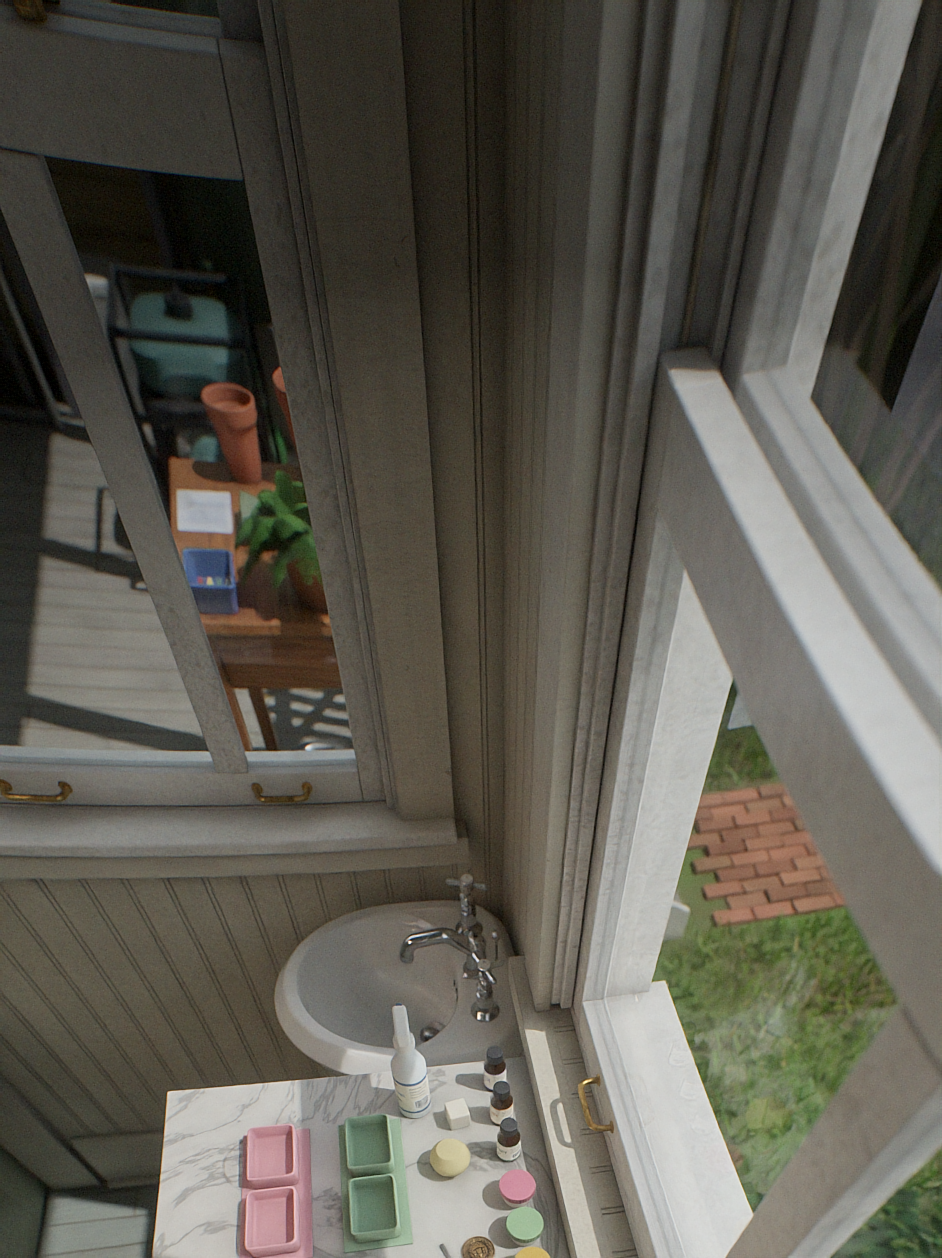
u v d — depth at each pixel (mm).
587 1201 907
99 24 800
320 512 999
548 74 674
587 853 847
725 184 537
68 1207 1979
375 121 792
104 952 1423
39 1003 1507
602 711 729
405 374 892
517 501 915
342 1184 970
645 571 621
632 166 525
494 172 833
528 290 783
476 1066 1084
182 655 1092
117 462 955
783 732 432
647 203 535
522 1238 895
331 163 802
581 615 685
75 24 794
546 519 705
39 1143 1831
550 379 654
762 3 501
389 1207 949
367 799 1273
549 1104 986
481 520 1001
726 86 511
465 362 908
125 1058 1655
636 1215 848
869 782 363
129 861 1237
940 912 324
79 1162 1918
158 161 827
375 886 1373
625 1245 875
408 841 1247
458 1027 1209
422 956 1380
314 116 786
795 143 502
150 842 1205
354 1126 1010
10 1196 1842
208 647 1100
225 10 813
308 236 850
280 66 792
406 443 927
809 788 410
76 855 1207
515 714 1072
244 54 799
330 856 1266
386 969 1406
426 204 838
